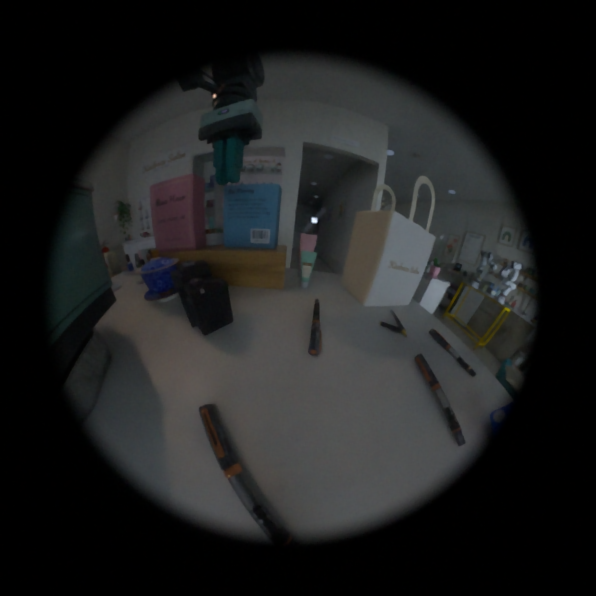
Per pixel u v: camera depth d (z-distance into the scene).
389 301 0.292
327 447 0.067
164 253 0.248
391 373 0.131
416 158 1.075
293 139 1.016
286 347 0.167
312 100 0.637
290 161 1.189
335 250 3.040
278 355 0.154
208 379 0.110
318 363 0.148
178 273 0.151
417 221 2.907
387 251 0.217
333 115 0.771
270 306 0.248
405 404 0.091
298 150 1.104
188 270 0.154
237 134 0.100
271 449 0.065
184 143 0.848
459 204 1.354
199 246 0.281
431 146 0.644
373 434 0.072
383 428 0.075
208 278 0.169
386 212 0.193
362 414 0.091
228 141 0.105
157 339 0.133
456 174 0.779
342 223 2.598
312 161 1.993
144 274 0.159
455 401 0.071
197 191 0.213
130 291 0.221
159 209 0.199
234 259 0.272
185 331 0.160
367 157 1.080
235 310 0.224
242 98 0.060
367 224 0.254
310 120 0.844
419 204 2.653
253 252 0.267
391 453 0.052
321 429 0.082
